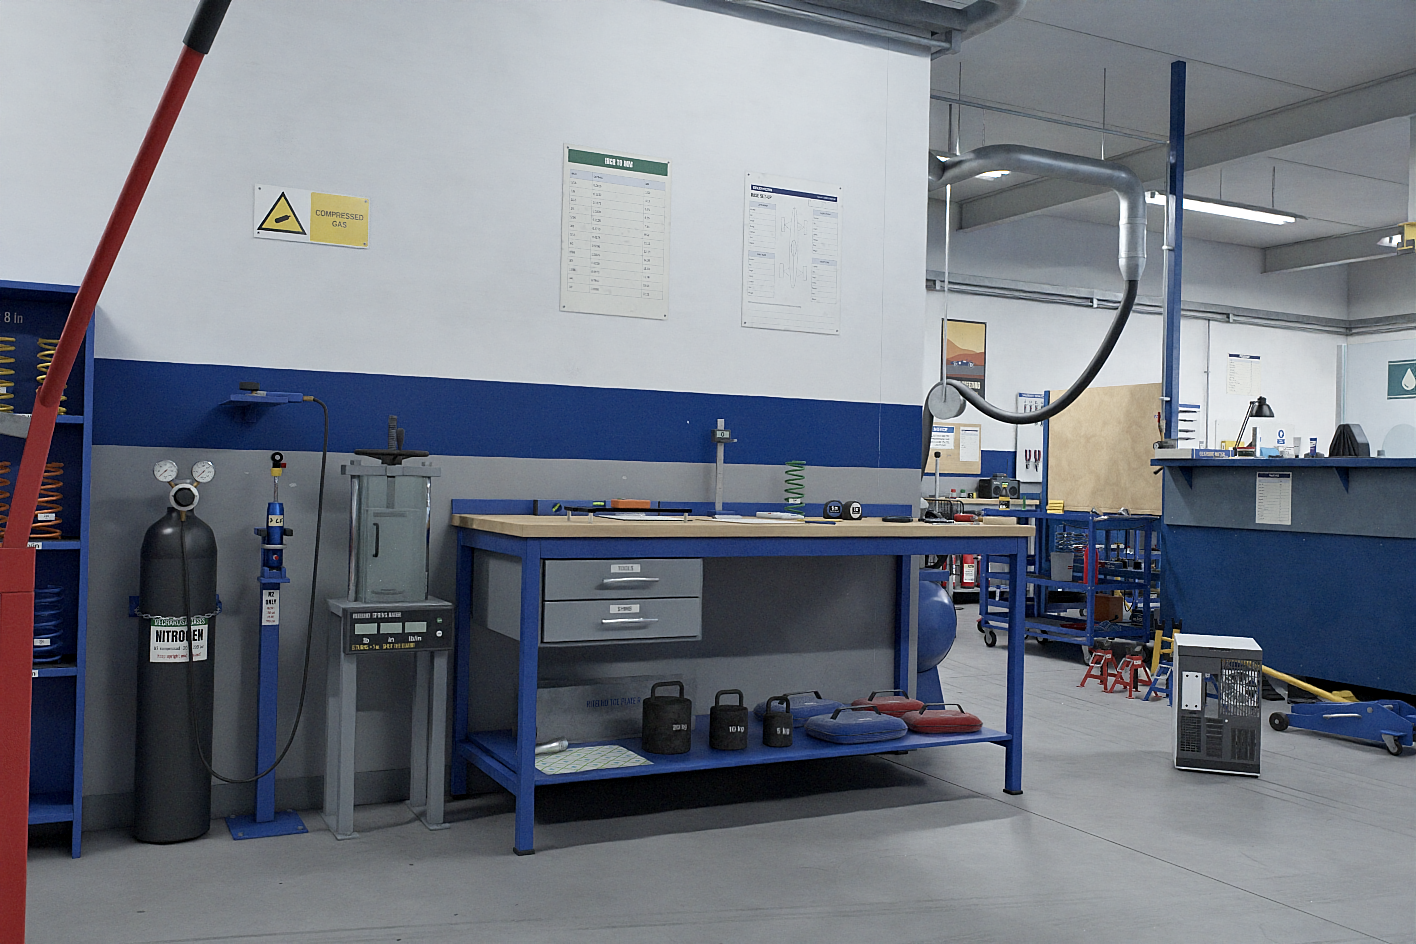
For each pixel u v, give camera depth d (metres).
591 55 4.180
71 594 3.468
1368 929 2.951
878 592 4.720
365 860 3.292
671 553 3.569
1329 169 9.481
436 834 3.542
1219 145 8.469
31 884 3.045
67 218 3.469
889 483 4.741
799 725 4.184
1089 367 7.530
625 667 4.246
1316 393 13.057
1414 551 5.792
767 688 4.501
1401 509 5.833
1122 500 7.605
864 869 3.316
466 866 3.262
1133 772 4.513
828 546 3.812
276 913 2.887
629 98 4.244
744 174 4.449
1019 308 11.221
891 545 3.919
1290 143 7.903
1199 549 6.892
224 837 3.466
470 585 3.955
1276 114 8.072
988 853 3.485
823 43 4.598
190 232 3.613
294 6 3.743
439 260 3.947
